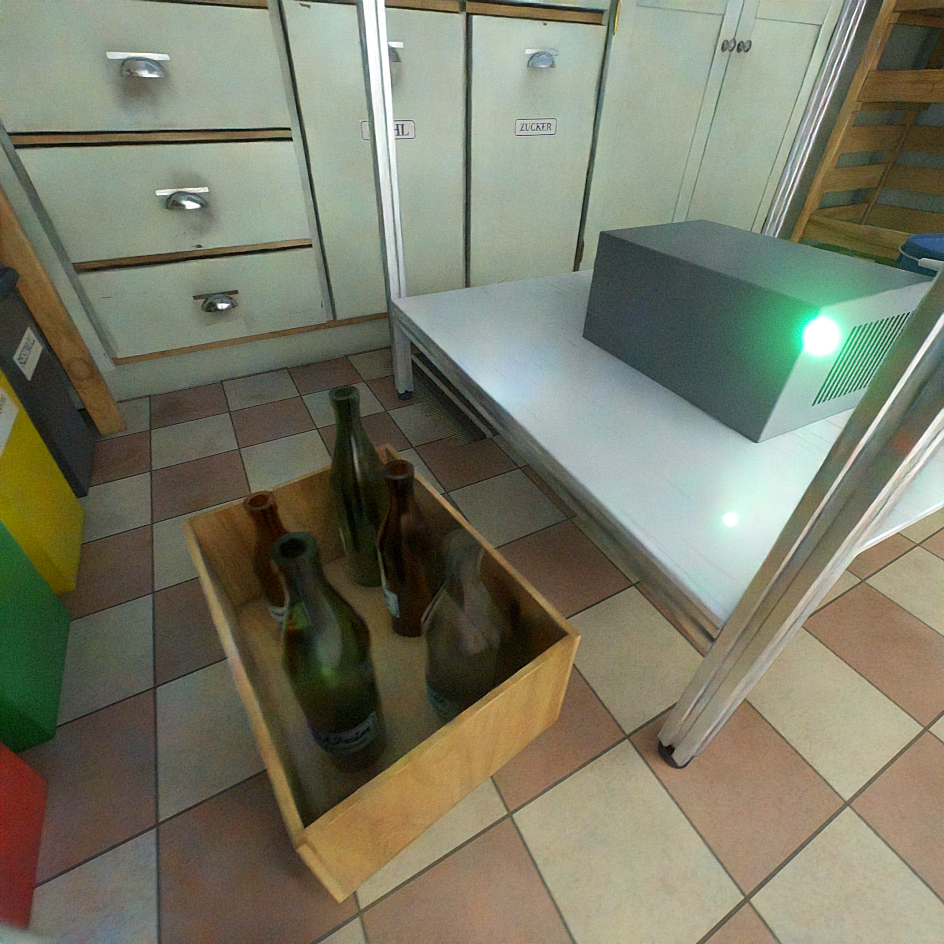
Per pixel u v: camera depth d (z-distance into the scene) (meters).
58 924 0.395
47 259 0.827
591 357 0.726
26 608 0.524
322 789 0.466
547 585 0.671
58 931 0.392
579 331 0.804
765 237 0.666
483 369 0.691
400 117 0.958
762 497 0.479
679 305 0.595
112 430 0.943
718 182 1.452
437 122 0.995
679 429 0.574
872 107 1.416
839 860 0.434
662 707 0.540
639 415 0.598
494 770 0.481
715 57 1.212
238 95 0.826
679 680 0.565
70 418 0.828
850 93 1.404
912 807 0.467
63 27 0.695
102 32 0.715
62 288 0.858
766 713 0.536
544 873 0.424
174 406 1.032
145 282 0.911
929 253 1.121
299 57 0.836
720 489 0.488
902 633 0.618
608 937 0.393
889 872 0.428
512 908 0.406
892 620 0.633
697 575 0.401
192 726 0.518
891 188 1.670
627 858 0.433
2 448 0.565
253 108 0.844
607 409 0.608
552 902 0.409
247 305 1.018
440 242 1.141
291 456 0.897
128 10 0.715
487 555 0.501
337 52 0.856
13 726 0.472
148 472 0.856
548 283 1.001
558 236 1.286
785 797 0.472
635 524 0.447
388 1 0.866
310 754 0.490
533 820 0.455
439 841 0.441
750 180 1.510
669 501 0.473
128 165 0.809
